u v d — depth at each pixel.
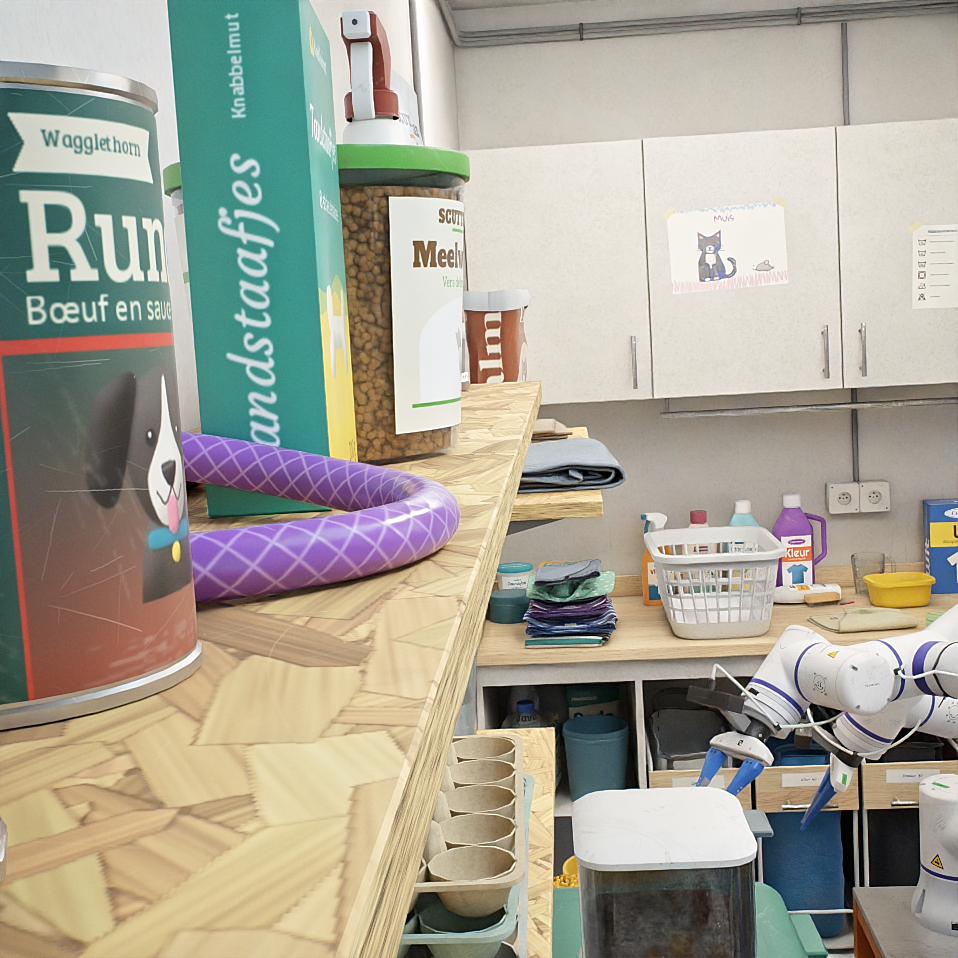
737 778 2.130
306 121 0.461
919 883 2.820
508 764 0.878
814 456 3.849
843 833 3.751
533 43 3.768
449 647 0.267
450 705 0.261
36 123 0.221
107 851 0.169
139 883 0.158
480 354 1.930
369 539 0.335
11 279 0.220
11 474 0.222
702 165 3.433
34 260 0.221
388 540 0.339
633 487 3.891
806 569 3.725
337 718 0.221
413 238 0.614
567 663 3.337
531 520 1.576
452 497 0.387
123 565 0.236
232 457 0.456
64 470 0.227
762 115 3.752
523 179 3.464
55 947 0.142
